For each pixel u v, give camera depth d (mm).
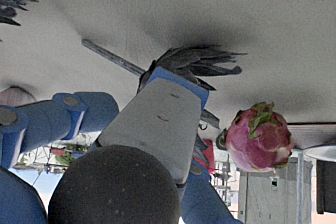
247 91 310
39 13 205
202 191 118
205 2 171
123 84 335
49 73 330
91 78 332
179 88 78
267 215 5939
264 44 210
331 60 221
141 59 261
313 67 236
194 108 72
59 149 7134
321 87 275
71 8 194
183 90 78
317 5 162
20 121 105
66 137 134
